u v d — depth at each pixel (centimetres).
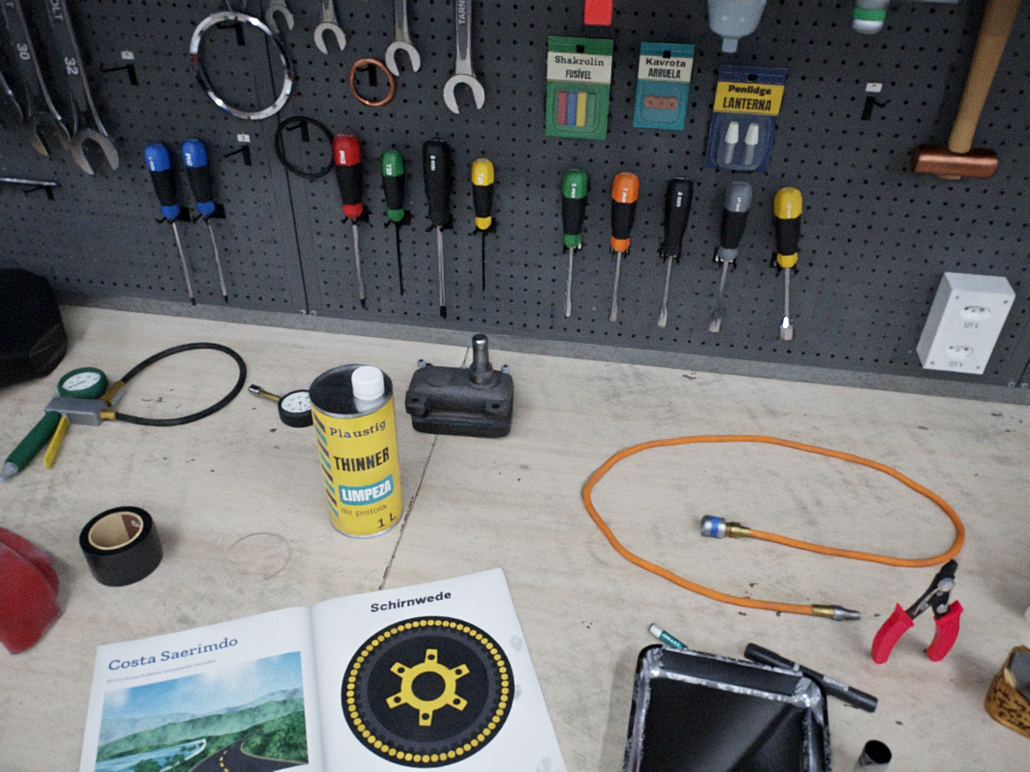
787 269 110.6
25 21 107.2
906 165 103.0
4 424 114.0
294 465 108.4
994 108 99.8
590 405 119.2
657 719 80.8
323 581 93.6
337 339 131.3
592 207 112.7
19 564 86.6
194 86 111.5
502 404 107.5
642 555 97.3
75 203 125.3
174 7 105.7
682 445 112.7
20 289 124.1
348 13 102.8
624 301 120.4
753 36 97.1
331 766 76.3
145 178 120.9
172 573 94.2
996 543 99.6
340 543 98.1
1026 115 97.5
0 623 83.5
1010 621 90.7
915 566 96.0
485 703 81.7
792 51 97.4
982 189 103.2
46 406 113.3
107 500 103.0
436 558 96.5
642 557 97.1
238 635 87.2
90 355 126.9
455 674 84.2
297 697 81.5
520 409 118.2
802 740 79.3
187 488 104.8
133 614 89.7
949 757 78.3
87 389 116.5
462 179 113.3
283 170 116.7
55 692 82.2
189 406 117.6
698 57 99.4
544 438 113.4
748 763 77.4
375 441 90.9
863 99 99.3
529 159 110.1
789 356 121.5
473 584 93.1
